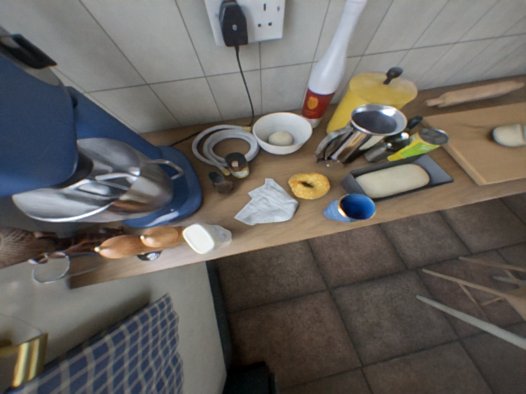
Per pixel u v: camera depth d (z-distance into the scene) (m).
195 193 0.379
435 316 1.033
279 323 1.025
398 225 1.263
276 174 0.433
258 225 0.379
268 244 0.362
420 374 0.927
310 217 0.386
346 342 0.985
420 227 1.255
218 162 0.423
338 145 0.355
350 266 1.151
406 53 0.409
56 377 0.225
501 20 0.375
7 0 0.213
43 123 0.157
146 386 0.334
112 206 0.209
